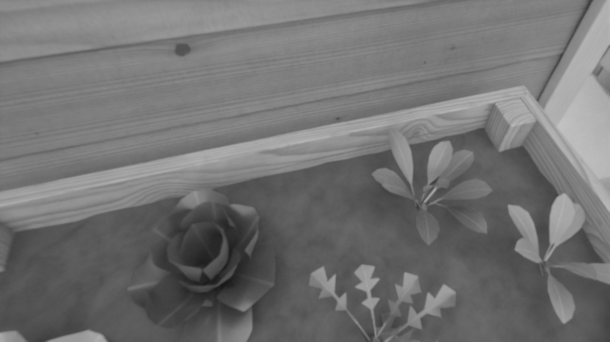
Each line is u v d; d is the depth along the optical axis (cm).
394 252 44.8
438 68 58.3
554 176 50.8
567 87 67.7
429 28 52.3
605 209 43.4
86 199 43.9
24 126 44.5
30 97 42.3
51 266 41.9
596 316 40.8
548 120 52.0
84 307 39.6
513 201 49.6
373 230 46.5
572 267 39.1
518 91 55.6
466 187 44.4
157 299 36.2
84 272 41.9
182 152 55.2
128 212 46.7
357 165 52.6
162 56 43.5
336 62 51.6
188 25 41.4
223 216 40.7
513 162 54.0
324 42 48.8
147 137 51.5
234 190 49.2
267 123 56.2
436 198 49.4
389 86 57.8
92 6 37.2
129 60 42.7
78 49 39.7
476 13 52.9
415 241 45.8
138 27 39.9
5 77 40.0
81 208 44.8
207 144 55.6
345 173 51.6
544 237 46.9
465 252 45.1
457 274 43.1
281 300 40.8
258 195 49.1
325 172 51.4
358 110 60.0
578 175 46.6
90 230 45.0
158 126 50.3
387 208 48.2
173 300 36.9
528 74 66.4
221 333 37.3
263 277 39.0
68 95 43.5
